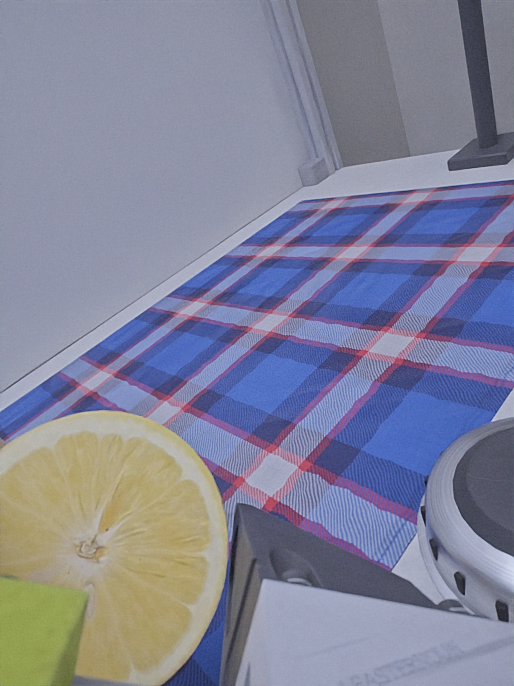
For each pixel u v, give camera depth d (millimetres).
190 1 516
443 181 477
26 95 429
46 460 115
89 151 472
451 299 298
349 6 759
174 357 375
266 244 517
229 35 553
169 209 538
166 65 509
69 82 450
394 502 194
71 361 452
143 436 119
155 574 109
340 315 333
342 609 69
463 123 821
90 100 465
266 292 412
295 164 649
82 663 102
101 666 102
